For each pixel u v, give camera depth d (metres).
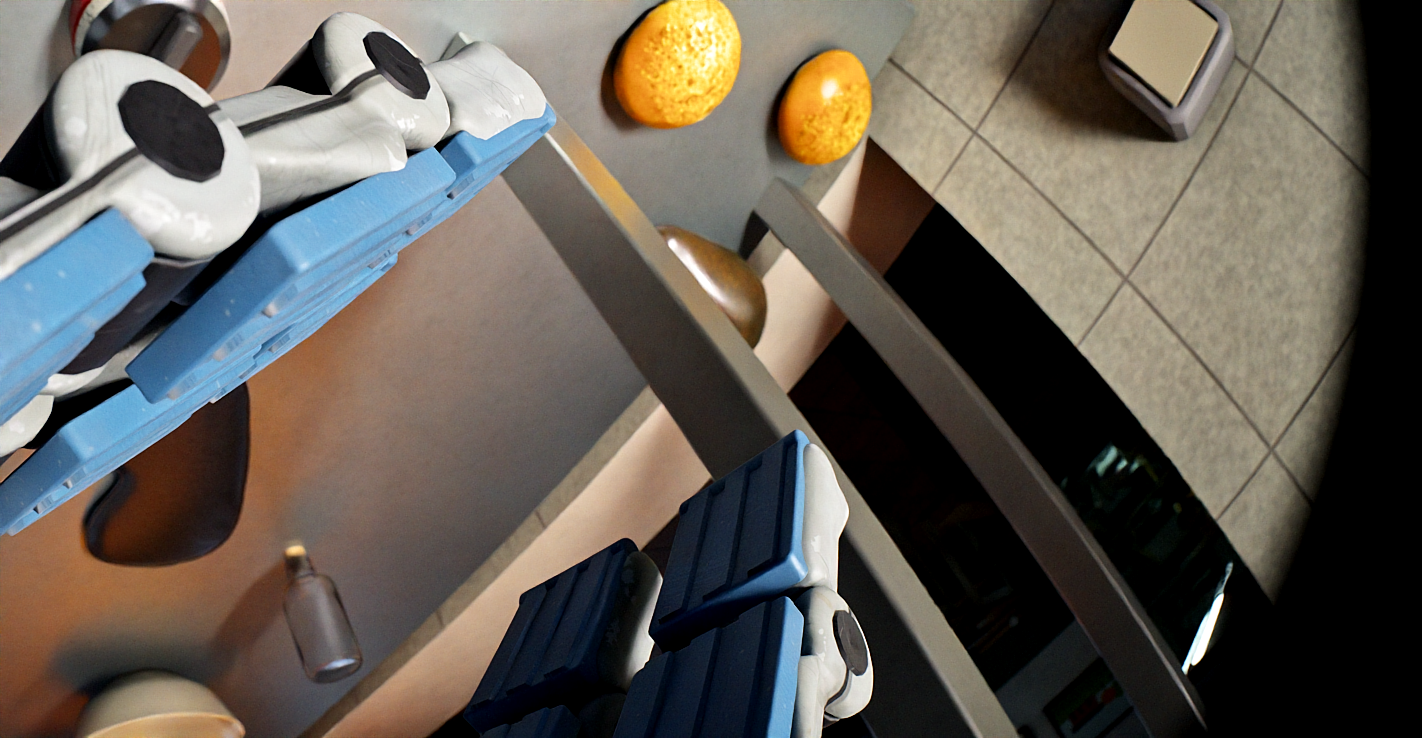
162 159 0.058
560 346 0.615
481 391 0.618
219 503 0.591
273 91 0.085
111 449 0.082
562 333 0.608
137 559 0.607
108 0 0.365
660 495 0.787
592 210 0.355
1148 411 0.363
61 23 0.400
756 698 0.066
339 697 0.855
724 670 0.074
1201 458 0.322
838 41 0.535
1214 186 0.353
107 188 0.055
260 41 0.431
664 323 0.312
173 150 0.059
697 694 0.073
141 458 0.547
